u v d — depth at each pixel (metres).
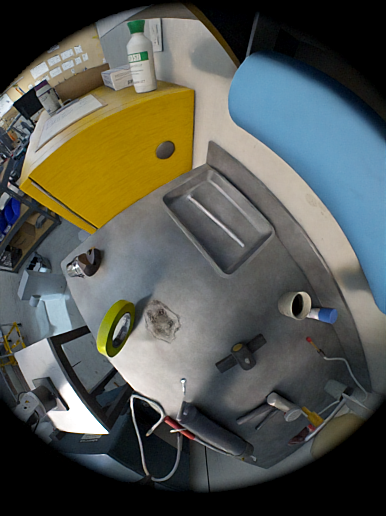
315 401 0.213
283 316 0.308
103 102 0.214
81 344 0.974
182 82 0.238
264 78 0.054
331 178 0.068
